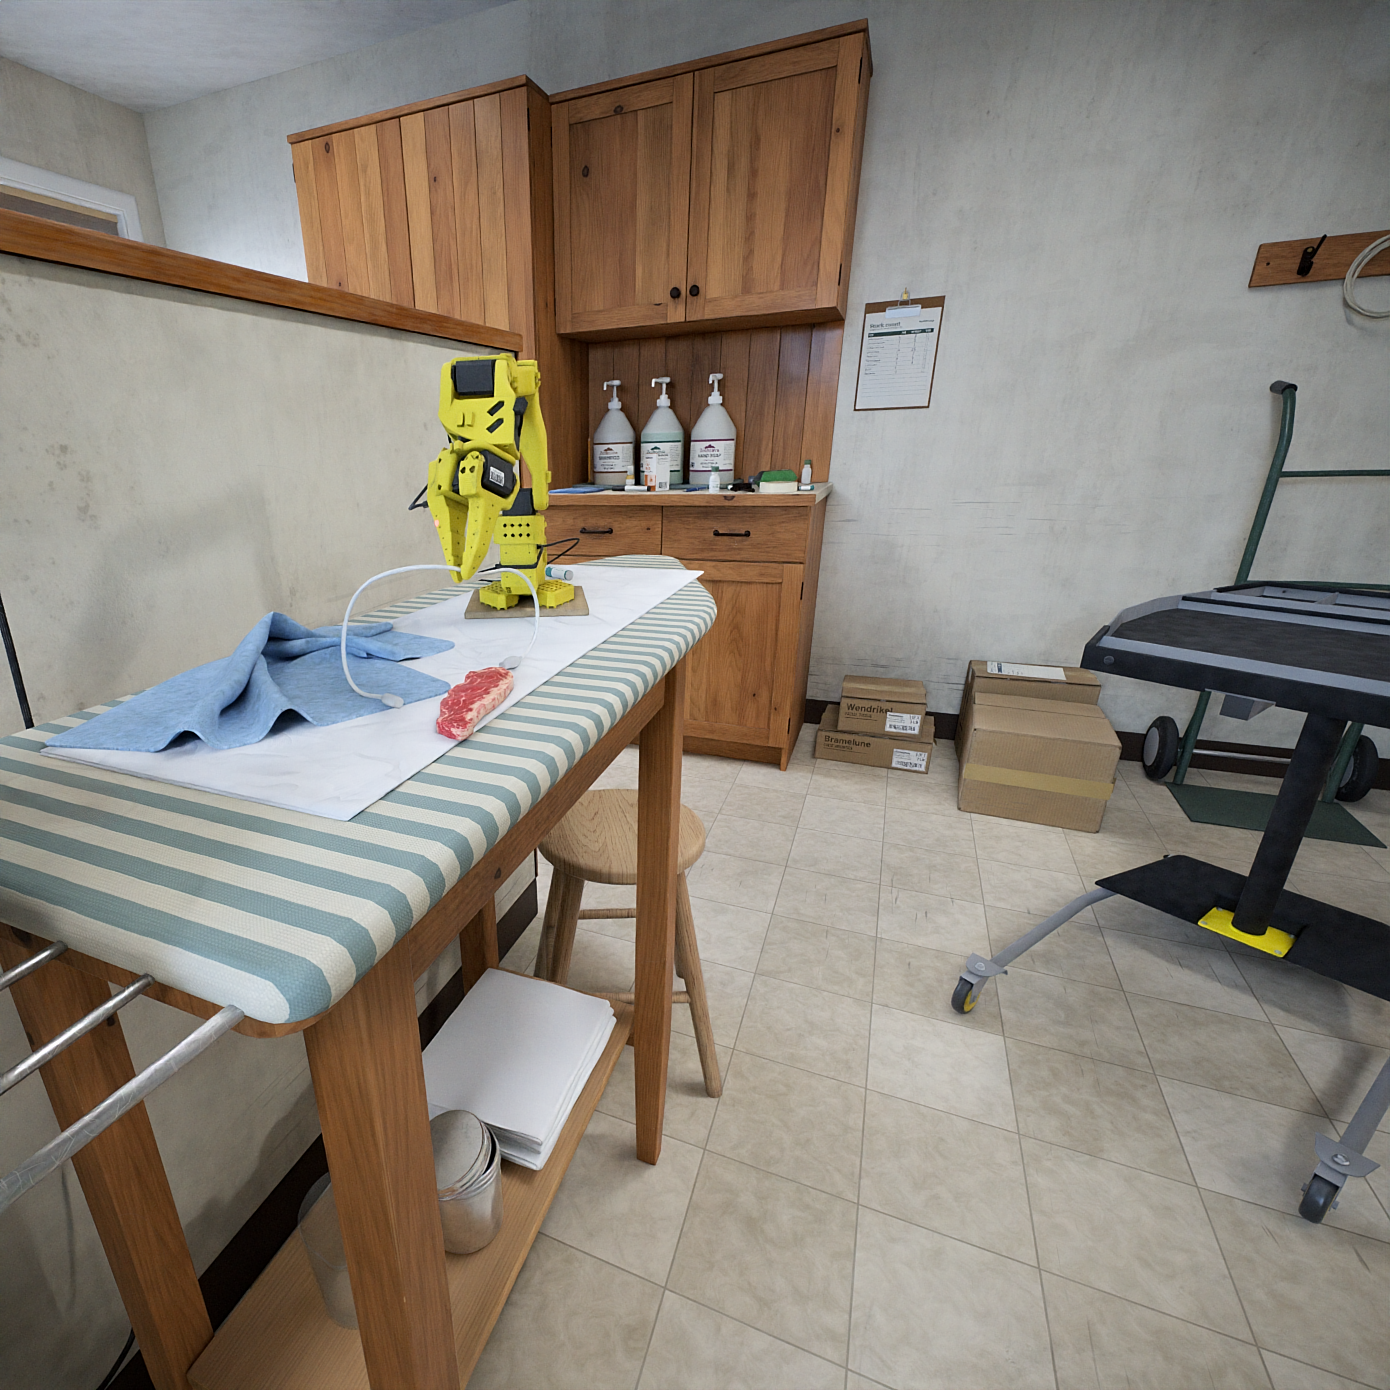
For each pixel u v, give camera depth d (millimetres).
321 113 2918
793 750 2672
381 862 359
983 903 1778
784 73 2024
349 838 382
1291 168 1907
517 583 801
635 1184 1136
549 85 2552
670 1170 1156
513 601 844
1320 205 1908
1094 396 2222
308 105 2929
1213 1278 985
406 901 338
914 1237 1048
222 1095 928
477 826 396
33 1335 736
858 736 2508
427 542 1184
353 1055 385
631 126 2224
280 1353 696
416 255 2462
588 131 2277
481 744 496
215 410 794
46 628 662
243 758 477
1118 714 2470
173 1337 668
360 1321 483
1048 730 2085
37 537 645
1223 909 1569
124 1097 253
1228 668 998
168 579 768
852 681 2625
